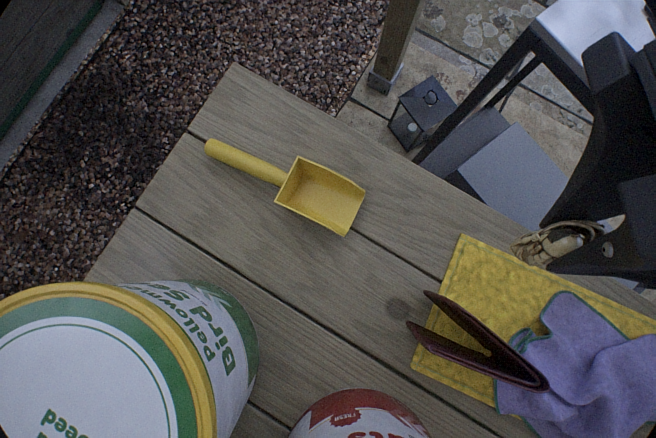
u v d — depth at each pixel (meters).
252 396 0.340
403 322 0.351
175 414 0.181
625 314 0.348
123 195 1.242
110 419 0.180
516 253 0.195
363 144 0.381
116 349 0.186
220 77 1.315
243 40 1.339
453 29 1.350
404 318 0.352
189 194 0.372
